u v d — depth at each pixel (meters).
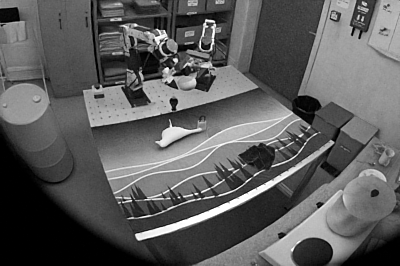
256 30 3.391
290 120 1.398
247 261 0.485
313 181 1.760
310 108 2.369
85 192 1.155
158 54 1.120
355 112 2.091
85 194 1.136
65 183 1.136
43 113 1.072
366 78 2.017
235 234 1.174
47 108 1.163
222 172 0.950
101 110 1.141
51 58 1.925
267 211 1.421
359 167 1.164
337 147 1.863
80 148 1.566
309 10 2.730
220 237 1.129
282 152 1.127
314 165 1.262
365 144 1.718
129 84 1.299
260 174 0.967
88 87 2.290
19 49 1.958
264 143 1.183
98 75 2.532
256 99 1.571
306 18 2.768
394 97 1.792
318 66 2.427
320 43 2.401
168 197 0.747
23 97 1.092
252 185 0.896
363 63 2.043
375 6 1.941
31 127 0.954
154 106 1.312
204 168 0.955
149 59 2.839
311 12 2.711
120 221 1.037
